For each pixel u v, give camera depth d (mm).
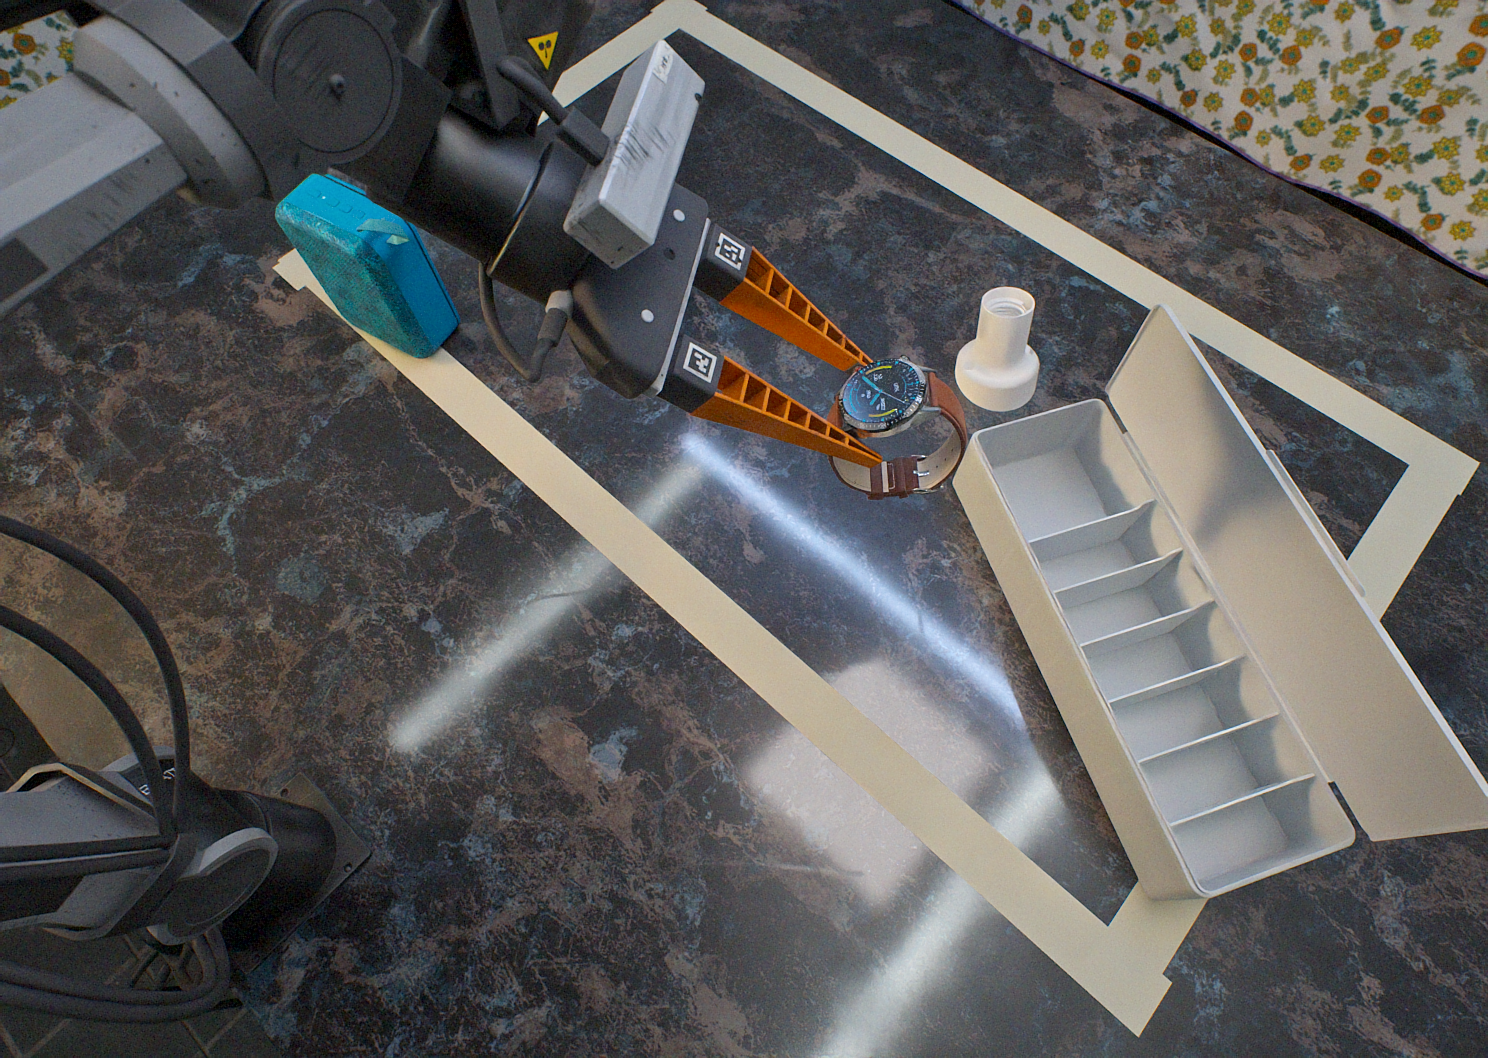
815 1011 515
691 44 899
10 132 228
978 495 623
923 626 620
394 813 564
